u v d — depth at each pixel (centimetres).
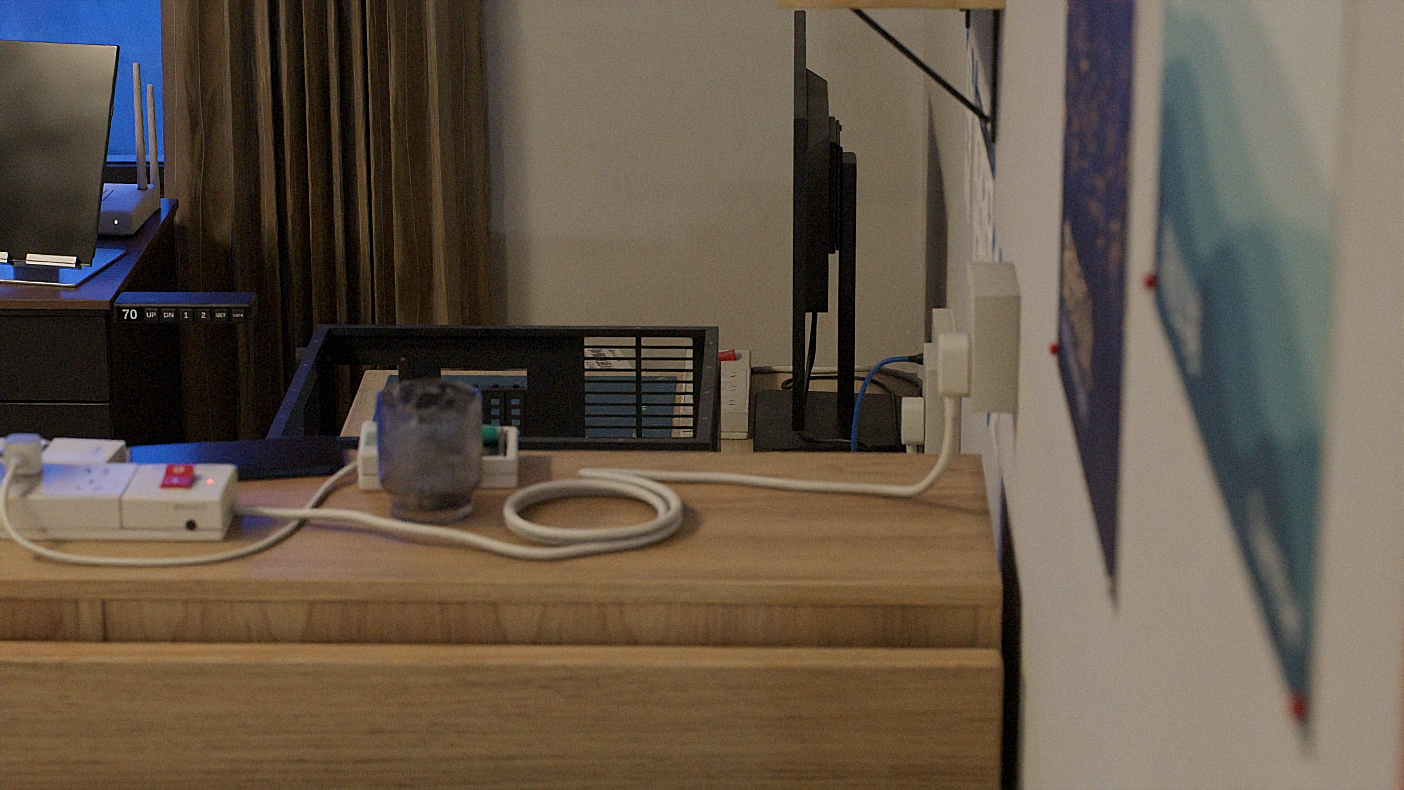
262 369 442.9
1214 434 131.1
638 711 239.2
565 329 353.7
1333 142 102.5
